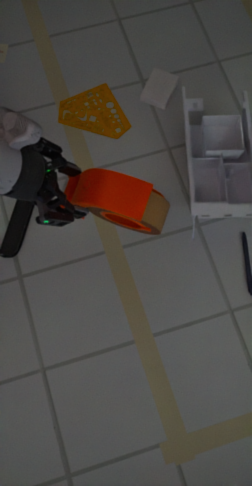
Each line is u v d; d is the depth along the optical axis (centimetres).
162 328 99.1
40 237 105.7
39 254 104.4
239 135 108.8
